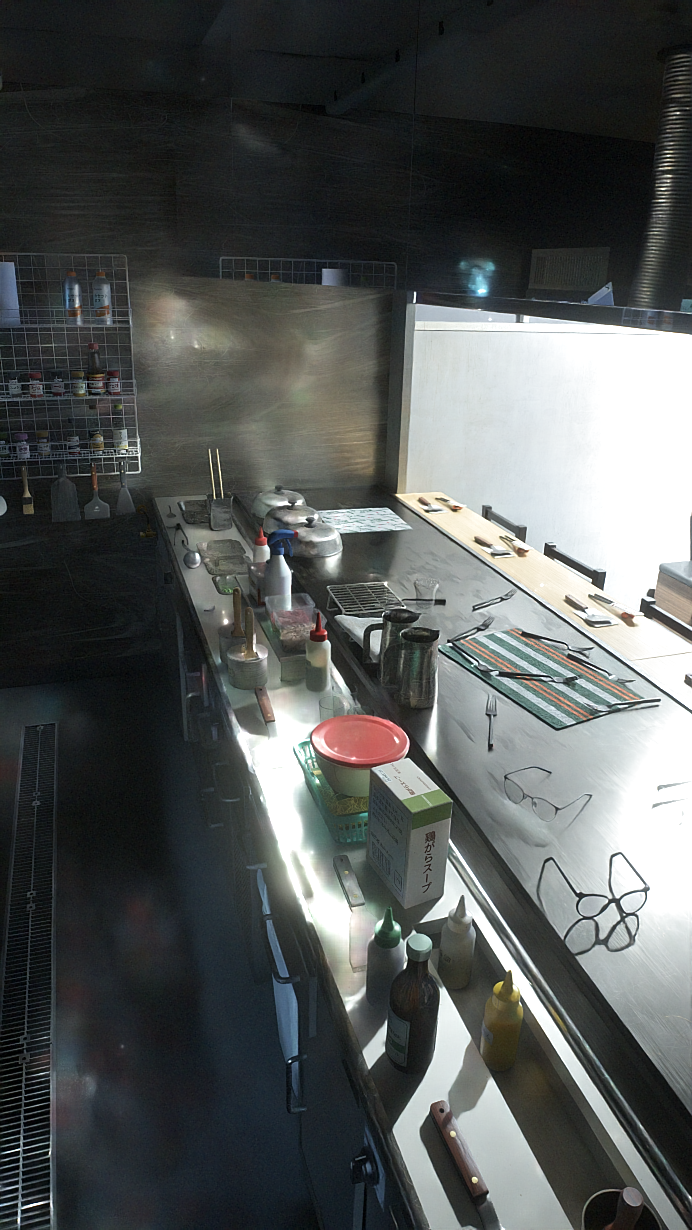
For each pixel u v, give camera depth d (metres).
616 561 4.297
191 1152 1.749
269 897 1.766
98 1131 1.785
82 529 3.531
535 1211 0.861
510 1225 0.847
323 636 1.909
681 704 1.953
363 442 3.785
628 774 1.671
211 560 2.820
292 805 1.538
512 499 3.954
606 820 1.525
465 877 1.359
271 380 3.544
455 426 3.714
